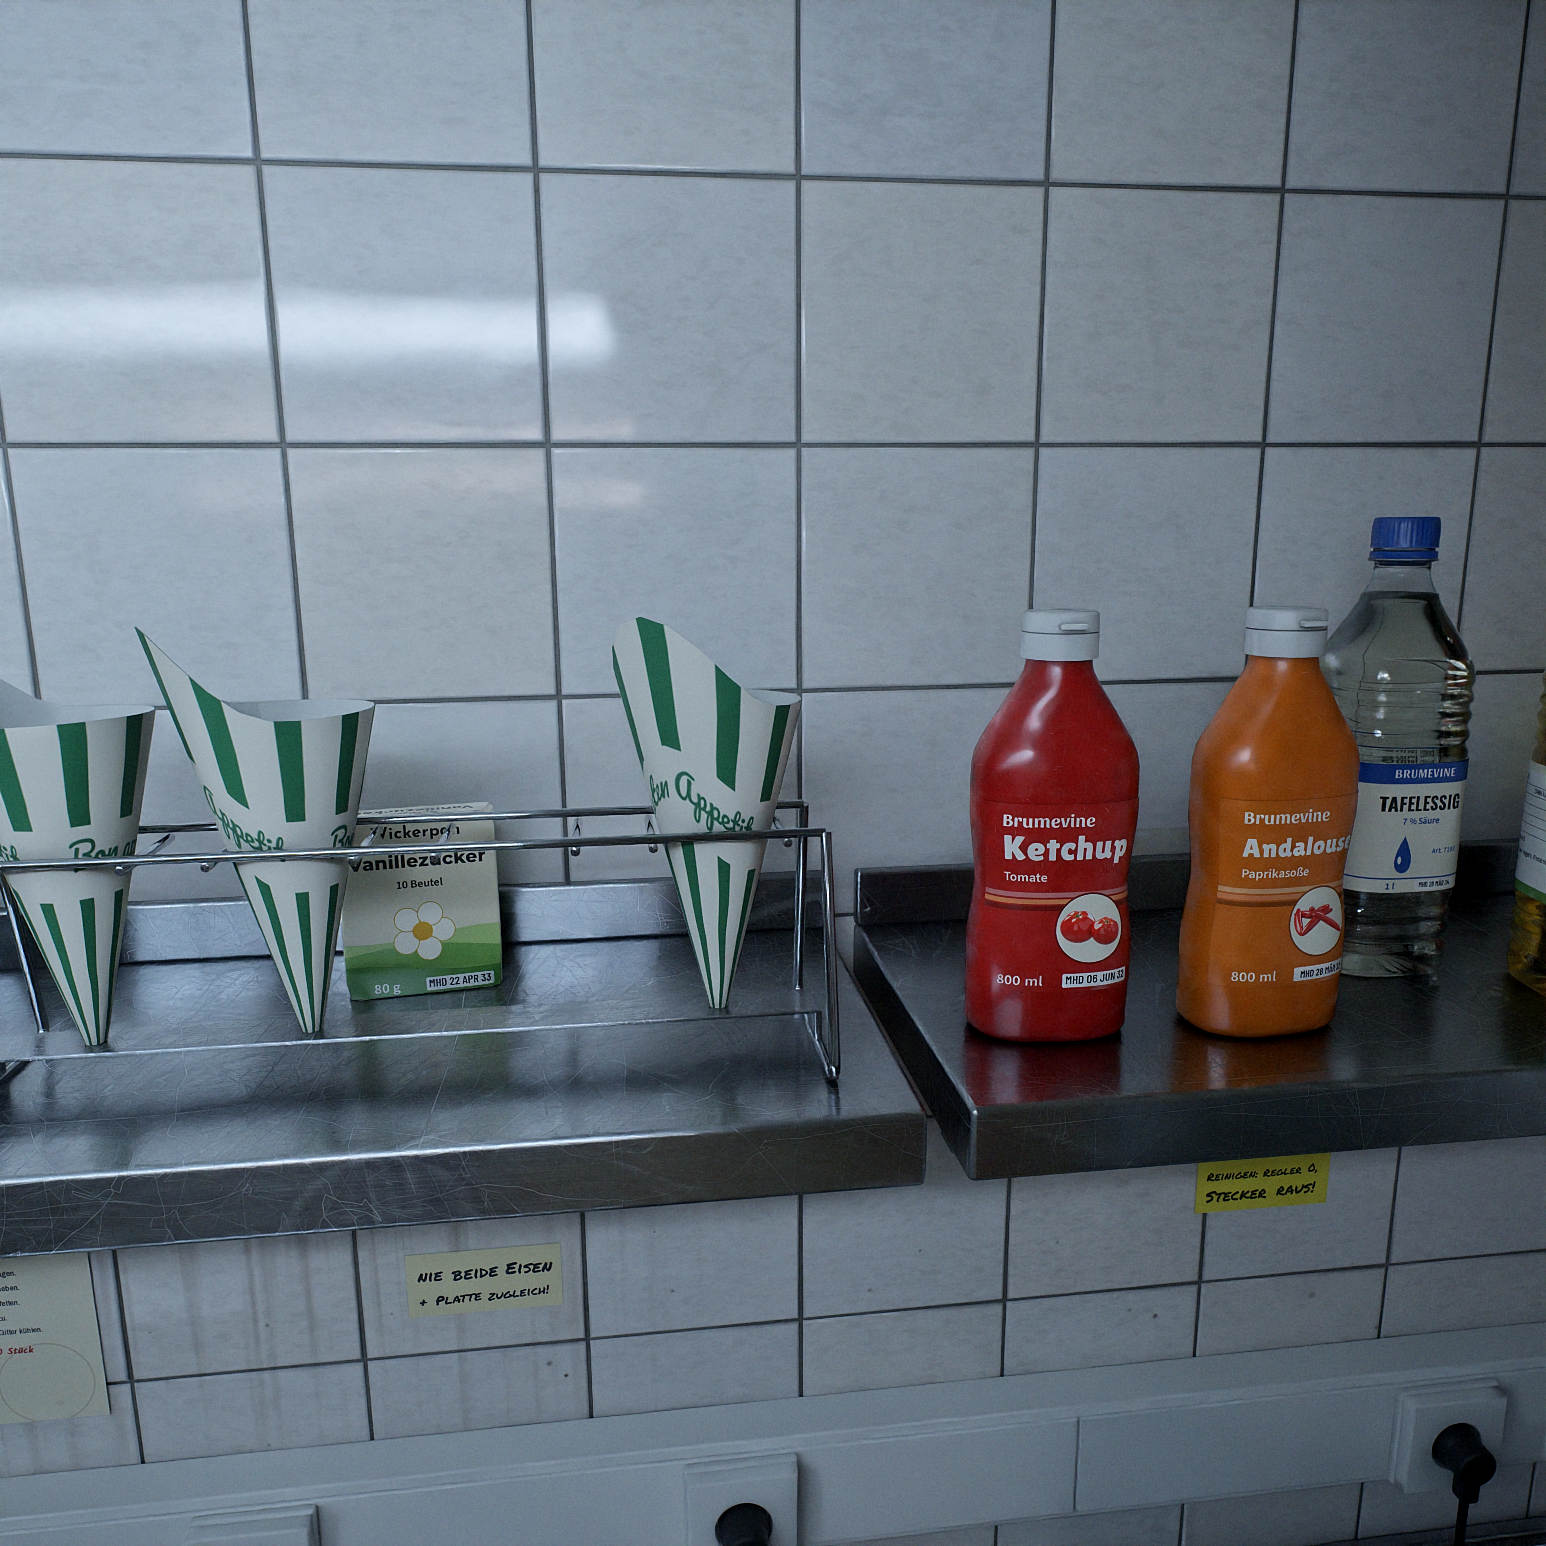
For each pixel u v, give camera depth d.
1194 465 0.801
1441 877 0.709
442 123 0.700
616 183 0.719
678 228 0.729
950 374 0.768
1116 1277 0.925
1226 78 0.752
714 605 0.779
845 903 0.833
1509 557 0.844
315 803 0.557
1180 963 0.657
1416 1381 0.930
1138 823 0.849
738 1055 0.624
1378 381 0.805
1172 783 0.847
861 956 0.807
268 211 0.698
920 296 0.756
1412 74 0.767
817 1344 0.902
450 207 0.710
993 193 0.748
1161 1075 0.597
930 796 0.825
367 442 0.732
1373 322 0.797
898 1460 0.880
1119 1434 0.901
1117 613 0.815
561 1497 0.850
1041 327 0.771
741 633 0.785
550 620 0.767
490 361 0.731
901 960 0.758
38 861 0.541
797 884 0.671
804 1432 0.873
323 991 0.598
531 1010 0.627
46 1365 0.825
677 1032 0.653
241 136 0.688
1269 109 0.760
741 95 0.718
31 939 0.752
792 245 0.740
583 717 0.783
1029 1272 0.914
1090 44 0.738
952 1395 0.908
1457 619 0.849
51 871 0.550
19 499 0.713
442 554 0.750
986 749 0.615
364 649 0.756
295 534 0.737
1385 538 0.696
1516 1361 0.942
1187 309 0.779
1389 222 0.784
